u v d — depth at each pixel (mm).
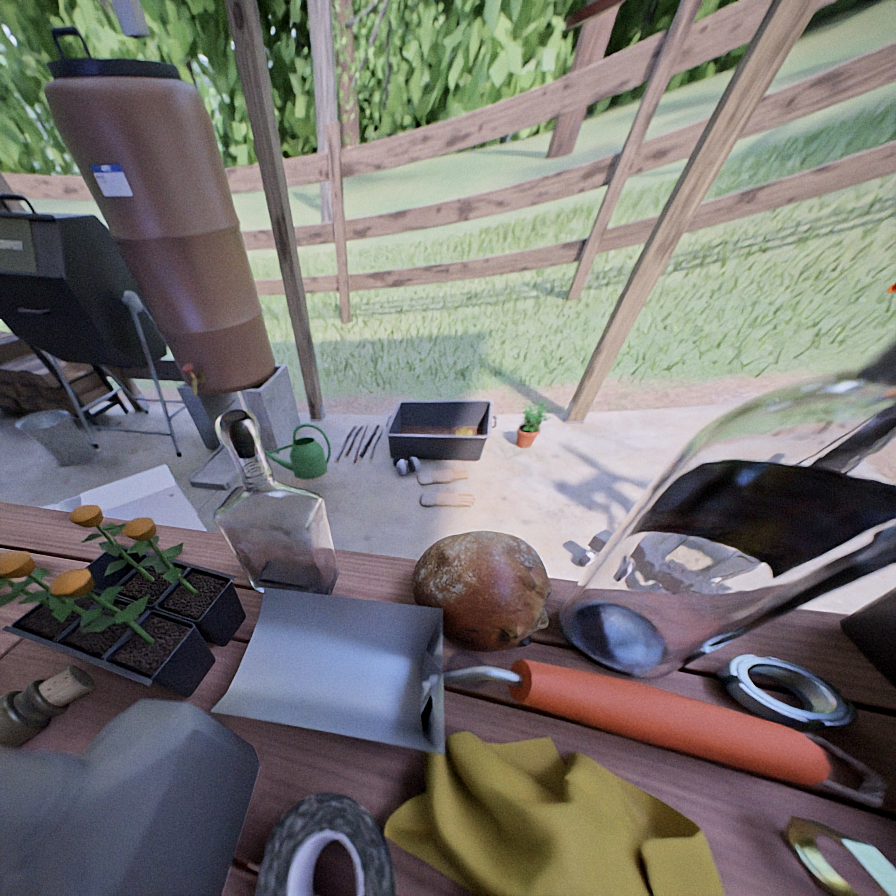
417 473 1907
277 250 1832
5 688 277
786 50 1276
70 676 244
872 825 184
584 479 1701
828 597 1191
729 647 237
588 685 178
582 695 176
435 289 4476
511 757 203
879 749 202
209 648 277
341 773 208
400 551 1520
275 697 214
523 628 222
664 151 2959
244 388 1948
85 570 177
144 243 1513
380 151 3240
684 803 189
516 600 218
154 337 2142
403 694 230
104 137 1347
